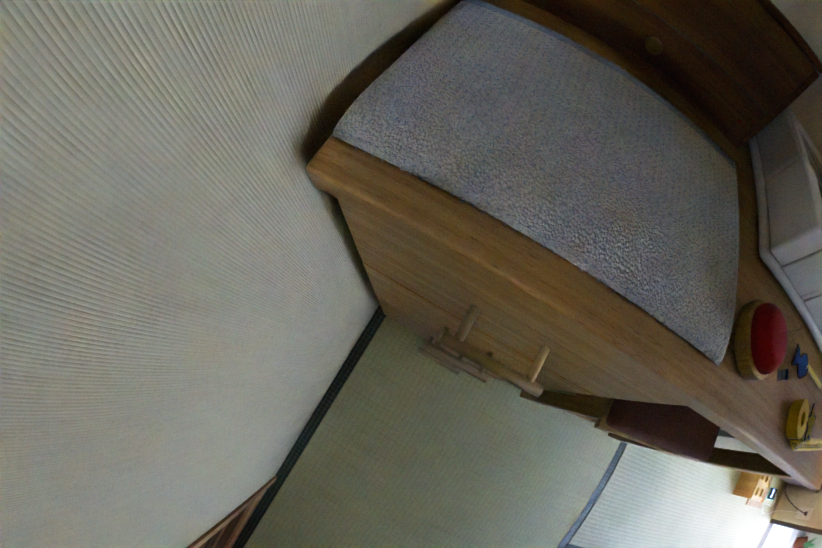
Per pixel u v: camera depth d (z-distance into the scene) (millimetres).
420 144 171
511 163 168
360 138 174
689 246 160
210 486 315
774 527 507
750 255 173
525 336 267
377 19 177
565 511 706
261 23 106
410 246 224
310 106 179
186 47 82
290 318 335
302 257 289
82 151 65
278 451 617
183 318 166
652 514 678
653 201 167
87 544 87
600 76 197
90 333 96
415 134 172
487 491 730
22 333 56
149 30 63
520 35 204
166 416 180
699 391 145
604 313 158
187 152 115
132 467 148
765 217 164
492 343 376
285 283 282
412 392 802
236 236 182
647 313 159
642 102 193
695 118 210
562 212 162
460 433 775
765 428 132
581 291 161
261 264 227
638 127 184
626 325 157
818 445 112
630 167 173
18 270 51
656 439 370
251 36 107
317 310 408
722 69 157
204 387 222
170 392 177
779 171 148
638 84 199
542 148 173
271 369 353
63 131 53
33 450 57
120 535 133
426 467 749
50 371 73
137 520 160
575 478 735
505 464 752
